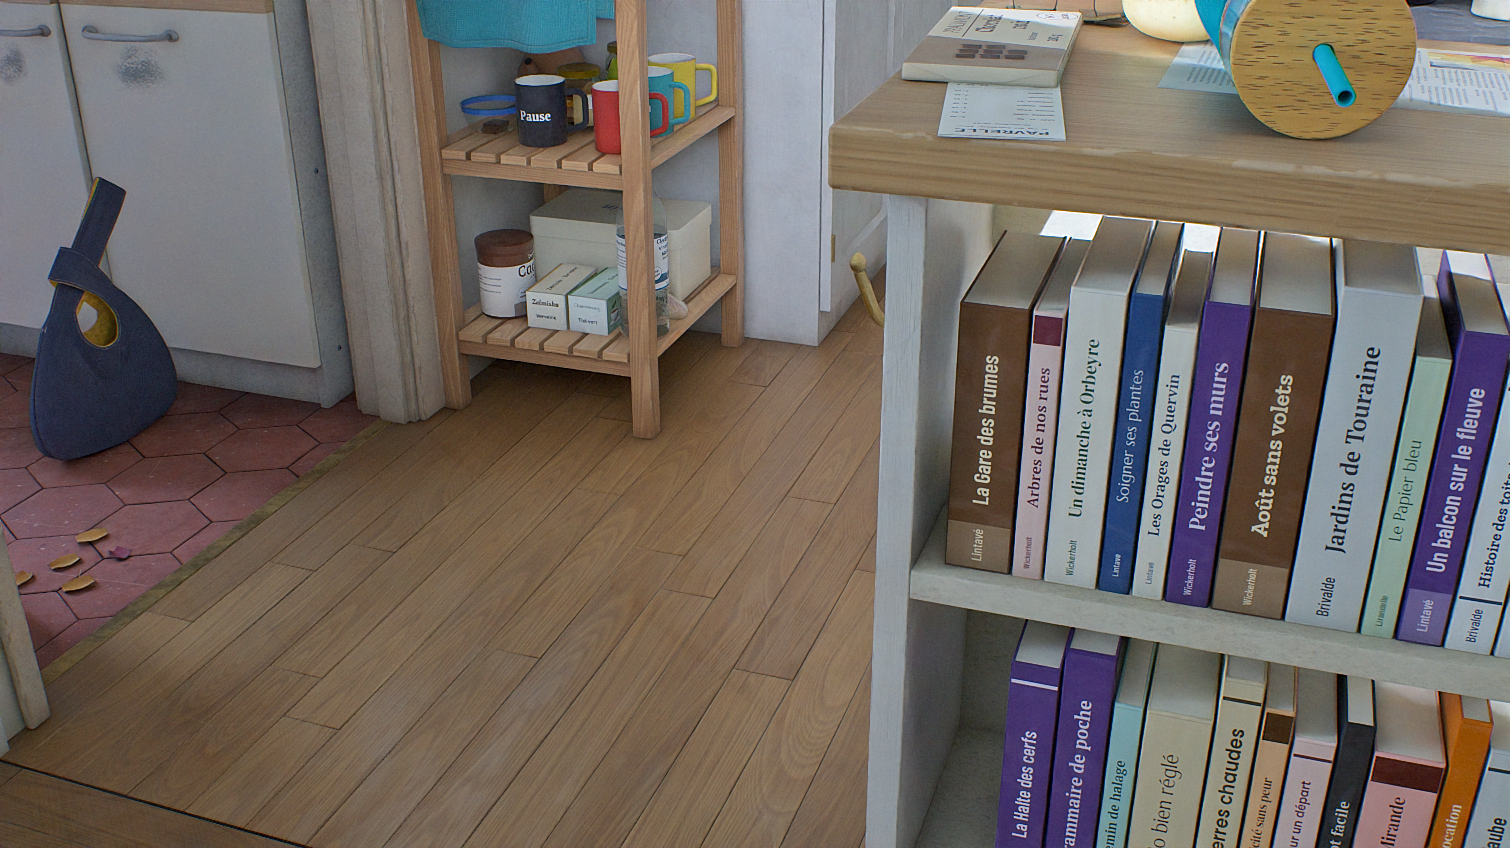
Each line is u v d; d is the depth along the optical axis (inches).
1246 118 27.60
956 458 30.74
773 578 76.34
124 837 58.47
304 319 92.31
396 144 86.12
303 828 59.01
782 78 97.41
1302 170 24.68
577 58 93.95
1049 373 29.26
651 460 88.65
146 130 90.47
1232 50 25.66
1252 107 26.03
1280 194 24.94
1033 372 29.37
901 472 30.79
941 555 32.28
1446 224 24.22
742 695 67.13
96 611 73.67
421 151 88.23
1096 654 31.56
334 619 72.99
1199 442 28.79
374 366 92.30
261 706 66.45
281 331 93.35
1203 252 32.07
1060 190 26.21
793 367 101.33
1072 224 35.04
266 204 89.65
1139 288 28.34
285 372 96.29
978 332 29.42
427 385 93.29
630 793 60.97
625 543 79.69
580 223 96.45
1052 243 32.65
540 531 80.92
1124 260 29.82
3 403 96.75
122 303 89.38
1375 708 30.64
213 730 64.84
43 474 87.39
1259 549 29.27
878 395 97.02
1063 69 30.91
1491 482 27.14
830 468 87.56
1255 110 26.04
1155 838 32.96
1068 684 32.07
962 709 41.86
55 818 59.47
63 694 67.25
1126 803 32.83
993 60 30.40
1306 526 28.74
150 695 67.20
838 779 61.71
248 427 93.19
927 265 28.95
